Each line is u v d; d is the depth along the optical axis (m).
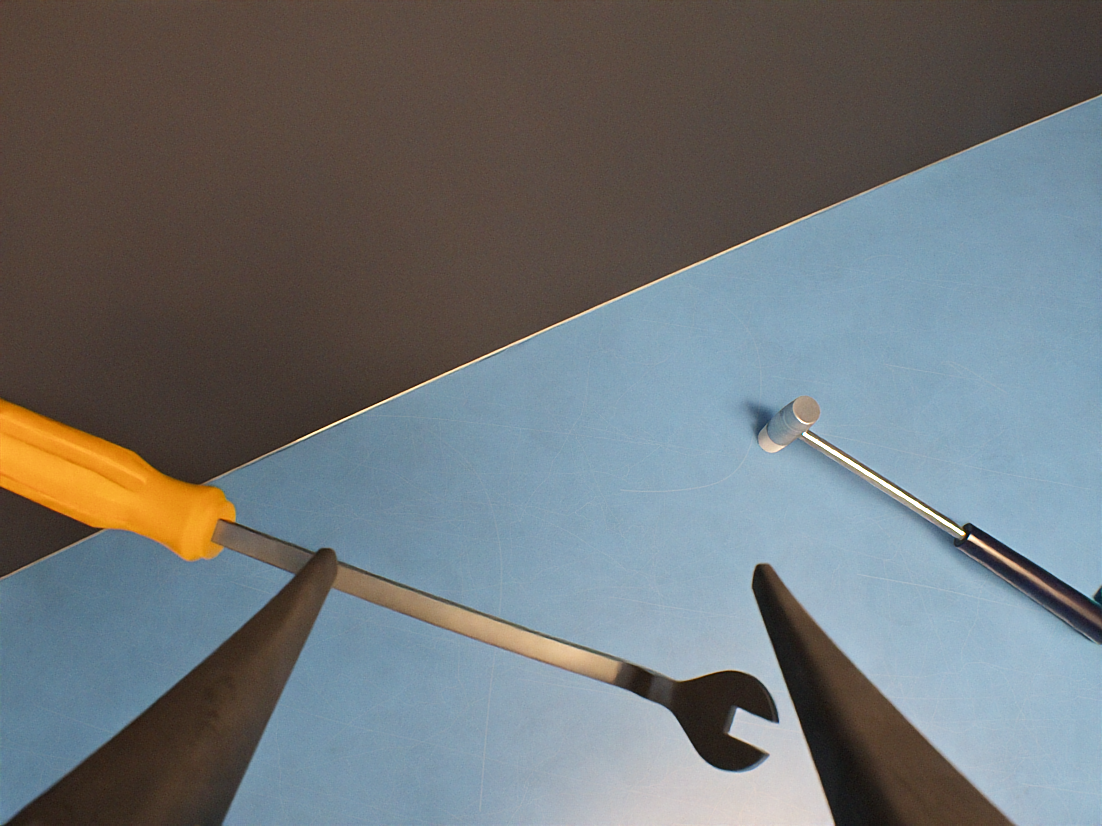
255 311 0.354
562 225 0.421
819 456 0.487
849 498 0.476
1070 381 0.517
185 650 0.425
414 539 0.458
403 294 0.404
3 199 0.234
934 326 0.532
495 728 0.414
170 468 0.433
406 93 0.288
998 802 0.399
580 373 0.507
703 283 0.540
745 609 0.445
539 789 0.401
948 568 0.458
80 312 0.296
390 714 0.415
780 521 0.469
